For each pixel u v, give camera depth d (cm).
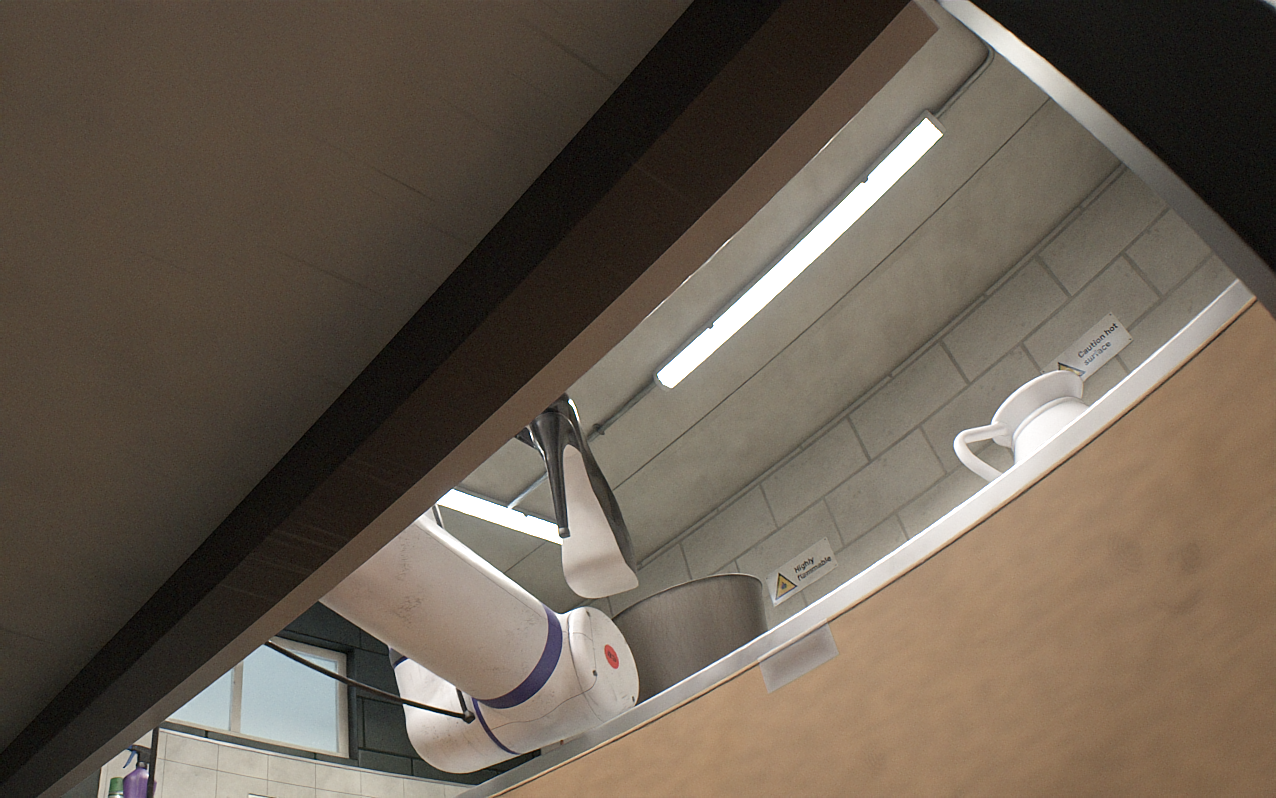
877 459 278.2
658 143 27.3
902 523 259.5
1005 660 31.3
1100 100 13.8
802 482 304.3
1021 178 229.4
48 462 44.2
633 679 92.4
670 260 34.0
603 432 299.9
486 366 34.1
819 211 239.0
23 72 29.7
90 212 33.8
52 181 32.8
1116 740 25.3
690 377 285.0
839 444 295.6
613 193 28.7
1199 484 26.2
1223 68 11.4
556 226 30.3
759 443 310.2
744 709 42.9
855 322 269.2
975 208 237.4
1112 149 16.1
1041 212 237.9
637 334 271.2
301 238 34.8
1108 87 13.6
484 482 320.7
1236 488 24.6
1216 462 25.8
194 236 34.7
